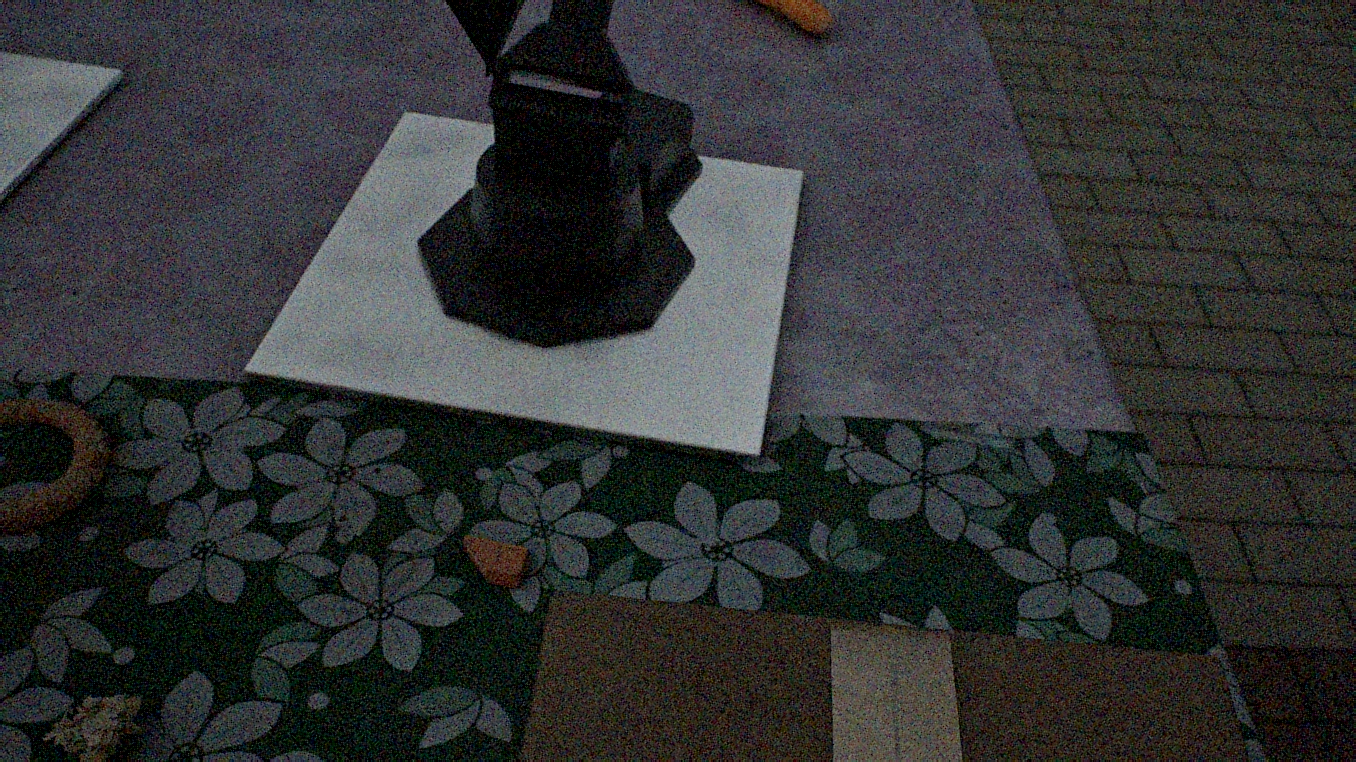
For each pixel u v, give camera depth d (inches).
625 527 32.90
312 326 37.09
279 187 42.92
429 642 29.76
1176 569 33.30
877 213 44.58
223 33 50.36
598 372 36.60
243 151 44.33
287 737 27.63
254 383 35.74
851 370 38.28
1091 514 34.54
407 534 32.14
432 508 32.85
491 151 38.74
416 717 28.27
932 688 19.41
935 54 53.78
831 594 31.78
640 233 39.44
